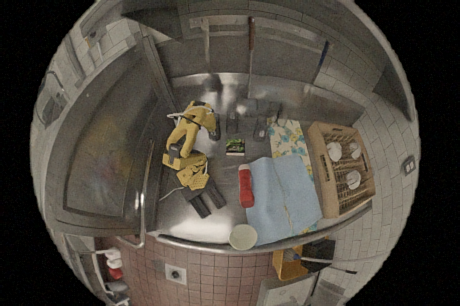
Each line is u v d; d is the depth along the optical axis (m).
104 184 0.192
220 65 0.428
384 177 0.235
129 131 0.298
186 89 0.511
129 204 0.277
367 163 0.422
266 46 0.331
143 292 0.488
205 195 0.472
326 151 0.434
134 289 0.466
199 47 0.351
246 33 0.293
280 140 0.578
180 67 0.428
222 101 0.580
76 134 0.109
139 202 0.329
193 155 0.313
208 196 0.469
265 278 0.757
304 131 0.605
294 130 0.606
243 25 0.265
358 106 0.420
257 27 0.265
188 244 0.344
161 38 0.289
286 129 0.610
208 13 0.222
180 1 0.121
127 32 0.206
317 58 0.310
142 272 0.717
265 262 0.874
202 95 0.547
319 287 0.310
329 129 0.546
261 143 0.576
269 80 0.456
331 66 0.313
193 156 0.305
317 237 0.311
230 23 0.255
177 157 0.250
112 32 0.163
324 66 0.330
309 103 0.519
